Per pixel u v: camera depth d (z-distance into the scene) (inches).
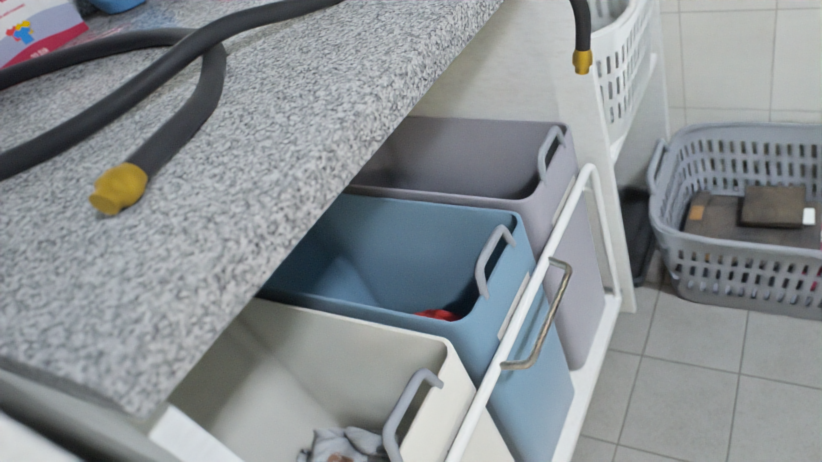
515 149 39.77
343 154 14.44
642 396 45.47
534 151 39.28
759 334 47.38
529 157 39.85
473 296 38.86
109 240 12.72
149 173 13.90
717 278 52.21
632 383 46.47
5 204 14.96
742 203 54.19
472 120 39.27
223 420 33.44
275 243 12.74
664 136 57.71
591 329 44.68
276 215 12.70
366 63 16.82
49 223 13.79
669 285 52.93
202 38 17.96
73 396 11.28
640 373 46.98
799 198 50.84
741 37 49.09
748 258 48.11
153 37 21.23
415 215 34.59
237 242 11.84
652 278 53.92
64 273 12.14
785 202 50.88
